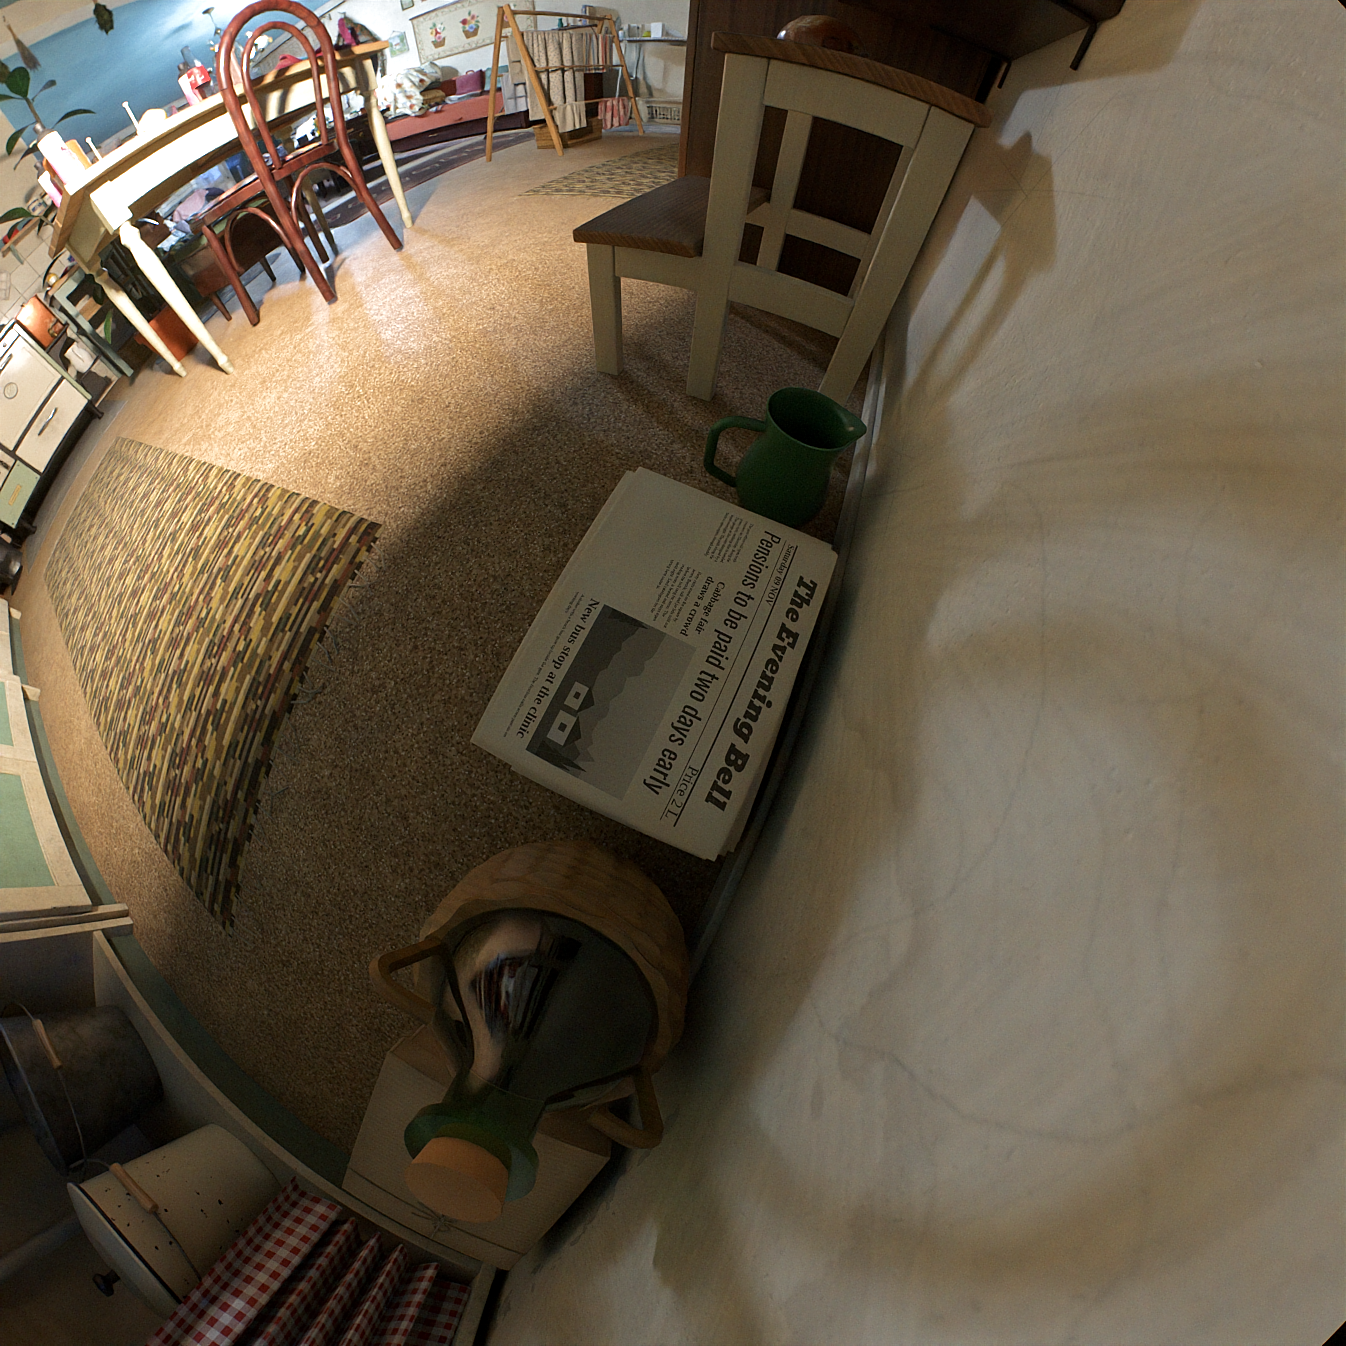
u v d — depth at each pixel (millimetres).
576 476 524
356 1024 329
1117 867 59
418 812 410
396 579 481
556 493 516
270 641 449
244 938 340
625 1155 210
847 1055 116
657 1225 110
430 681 449
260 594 467
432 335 624
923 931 123
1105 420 91
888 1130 71
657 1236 101
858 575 397
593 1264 105
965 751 150
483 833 409
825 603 444
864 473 491
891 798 194
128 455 593
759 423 370
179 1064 176
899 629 263
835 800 259
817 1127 98
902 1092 80
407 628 464
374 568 484
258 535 494
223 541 492
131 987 201
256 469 539
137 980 230
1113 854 62
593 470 527
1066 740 95
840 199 416
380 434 549
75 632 431
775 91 137
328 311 696
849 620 379
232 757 404
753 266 347
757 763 321
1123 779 67
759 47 93
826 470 384
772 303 377
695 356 497
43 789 248
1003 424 176
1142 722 66
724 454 541
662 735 325
